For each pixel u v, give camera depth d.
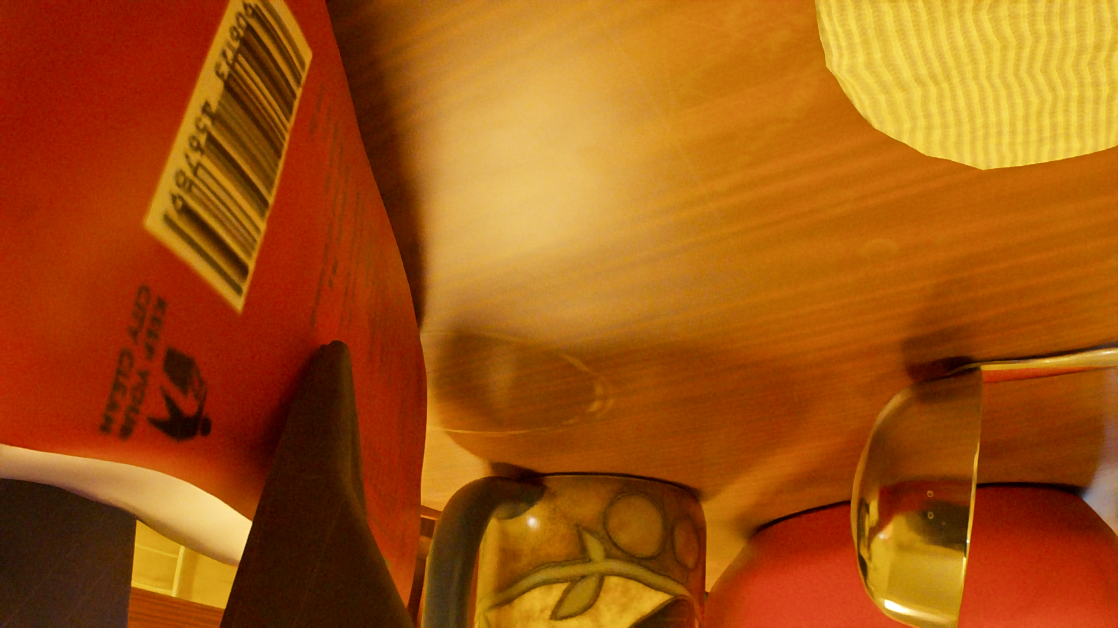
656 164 0.135
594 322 0.192
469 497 0.285
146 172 0.059
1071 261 0.146
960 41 0.094
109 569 0.084
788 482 0.310
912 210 0.138
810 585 0.306
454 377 0.230
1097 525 0.285
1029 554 0.266
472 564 0.274
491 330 0.200
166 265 0.061
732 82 0.114
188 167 0.063
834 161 0.129
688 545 0.307
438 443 0.289
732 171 0.135
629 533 0.296
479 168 0.140
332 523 0.061
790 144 0.126
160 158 0.060
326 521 0.061
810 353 0.199
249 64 0.072
